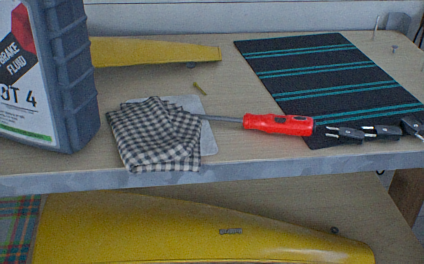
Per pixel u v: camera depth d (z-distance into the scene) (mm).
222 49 933
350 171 692
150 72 844
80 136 629
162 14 974
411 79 864
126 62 798
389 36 1021
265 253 919
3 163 623
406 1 1040
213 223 952
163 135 654
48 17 524
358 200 1113
